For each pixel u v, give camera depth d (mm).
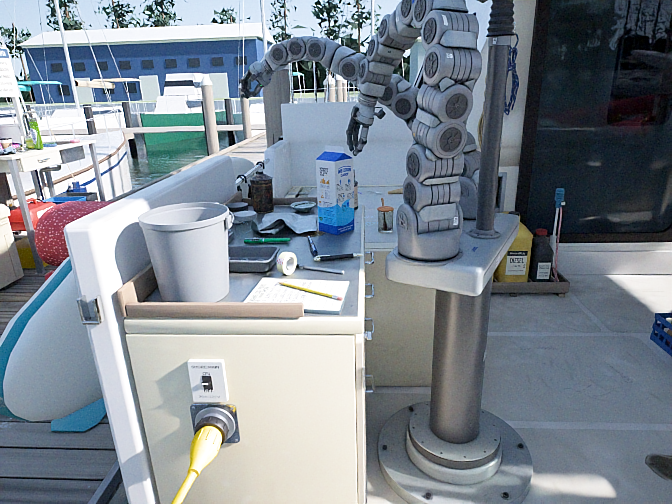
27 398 1417
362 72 1371
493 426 1635
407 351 2025
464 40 1000
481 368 1489
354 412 989
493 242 1304
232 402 1000
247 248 1243
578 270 3218
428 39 1029
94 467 1699
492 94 1222
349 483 1056
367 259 1891
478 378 1494
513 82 2851
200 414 1005
